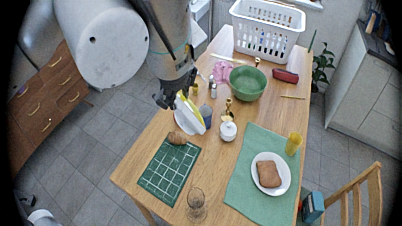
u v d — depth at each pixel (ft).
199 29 1.115
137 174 2.913
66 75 5.774
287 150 3.046
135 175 2.902
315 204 2.953
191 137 3.330
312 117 6.948
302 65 4.639
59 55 5.350
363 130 5.786
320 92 7.795
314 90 7.072
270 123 3.511
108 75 0.748
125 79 0.847
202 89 4.093
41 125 5.346
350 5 5.435
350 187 2.890
